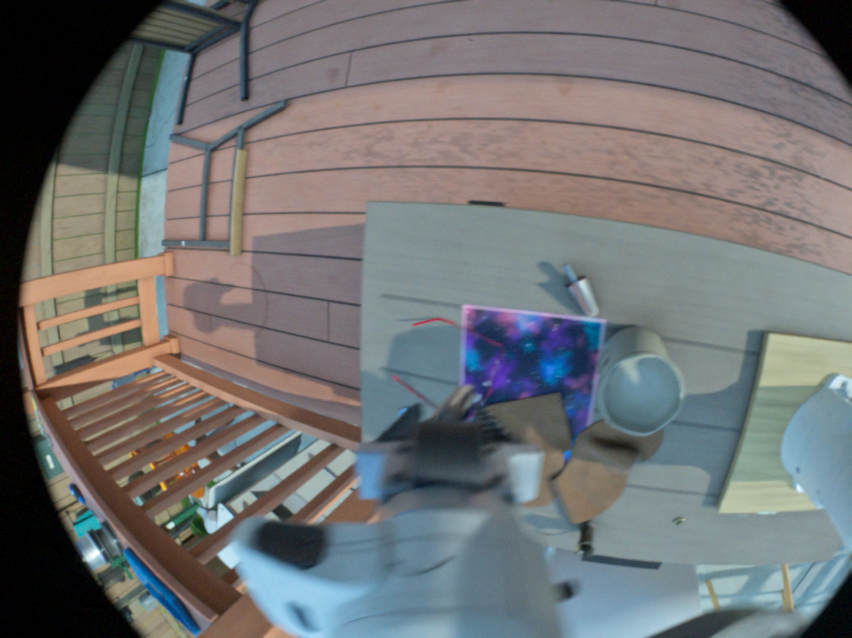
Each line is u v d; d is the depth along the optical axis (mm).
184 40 1101
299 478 976
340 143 1132
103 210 1872
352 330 1261
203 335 1544
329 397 1357
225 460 973
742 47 698
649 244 442
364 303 578
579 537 523
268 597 120
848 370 359
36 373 852
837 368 366
